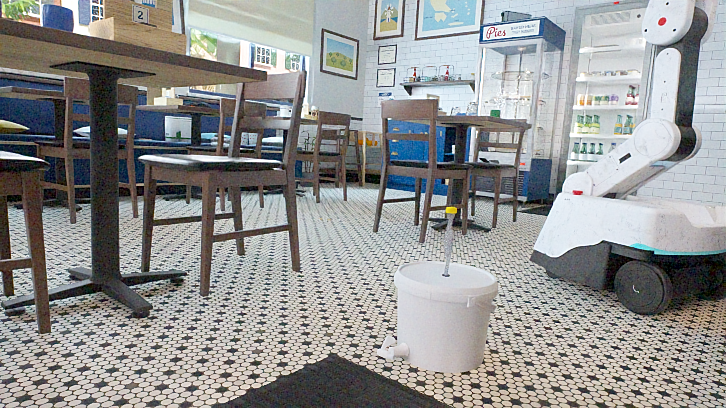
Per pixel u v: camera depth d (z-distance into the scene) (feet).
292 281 5.824
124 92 9.017
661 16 5.498
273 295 5.257
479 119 8.971
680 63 5.458
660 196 14.569
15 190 3.696
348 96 21.077
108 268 4.812
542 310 5.277
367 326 4.513
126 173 12.377
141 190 12.923
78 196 11.722
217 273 5.980
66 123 8.432
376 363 3.755
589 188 6.242
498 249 8.490
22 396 3.012
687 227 5.106
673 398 3.471
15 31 3.165
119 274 4.939
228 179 5.198
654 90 5.683
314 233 8.989
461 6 18.408
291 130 5.923
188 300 4.941
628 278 5.359
